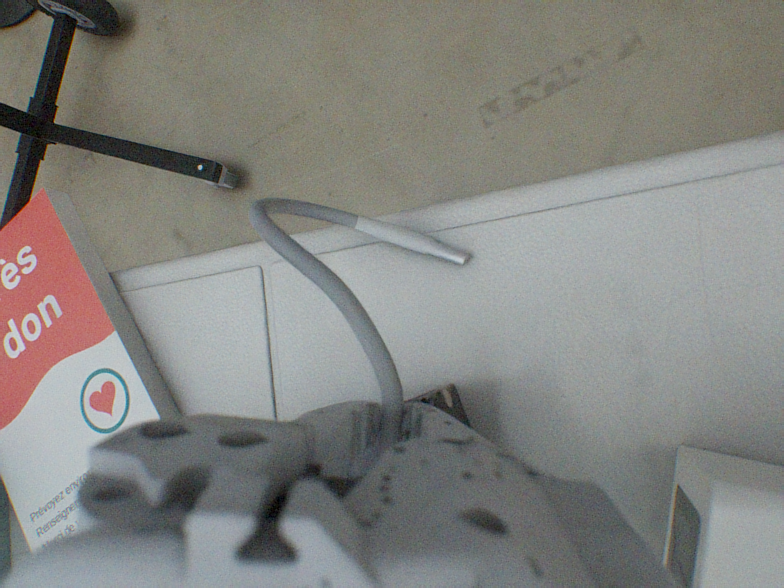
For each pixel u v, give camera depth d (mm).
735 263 172
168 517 51
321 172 1062
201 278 241
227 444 64
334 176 1051
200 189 1158
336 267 219
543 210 194
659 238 180
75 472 241
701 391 173
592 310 185
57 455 245
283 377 224
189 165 1024
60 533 241
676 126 853
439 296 204
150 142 1214
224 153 1143
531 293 192
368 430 131
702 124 841
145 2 1249
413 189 995
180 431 66
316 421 111
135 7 1258
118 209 1232
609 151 884
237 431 65
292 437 67
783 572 124
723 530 129
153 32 1234
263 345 228
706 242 175
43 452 248
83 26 1251
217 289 238
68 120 1306
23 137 1181
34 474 249
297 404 221
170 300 246
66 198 269
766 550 125
